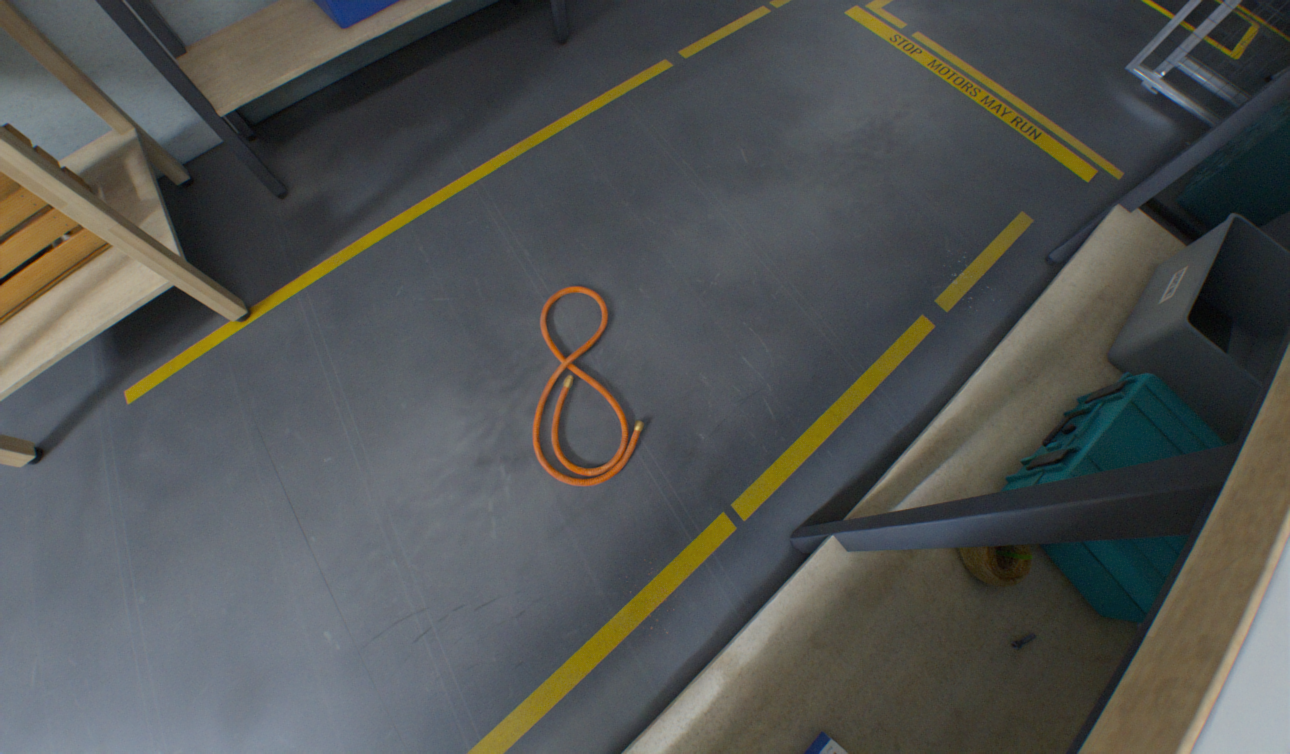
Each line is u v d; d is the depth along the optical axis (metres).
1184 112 1.552
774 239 1.301
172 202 1.367
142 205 1.080
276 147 1.452
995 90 1.565
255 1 1.263
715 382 1.134
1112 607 0.676
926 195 1.370
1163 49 1.701
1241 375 0.710
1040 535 0.387
